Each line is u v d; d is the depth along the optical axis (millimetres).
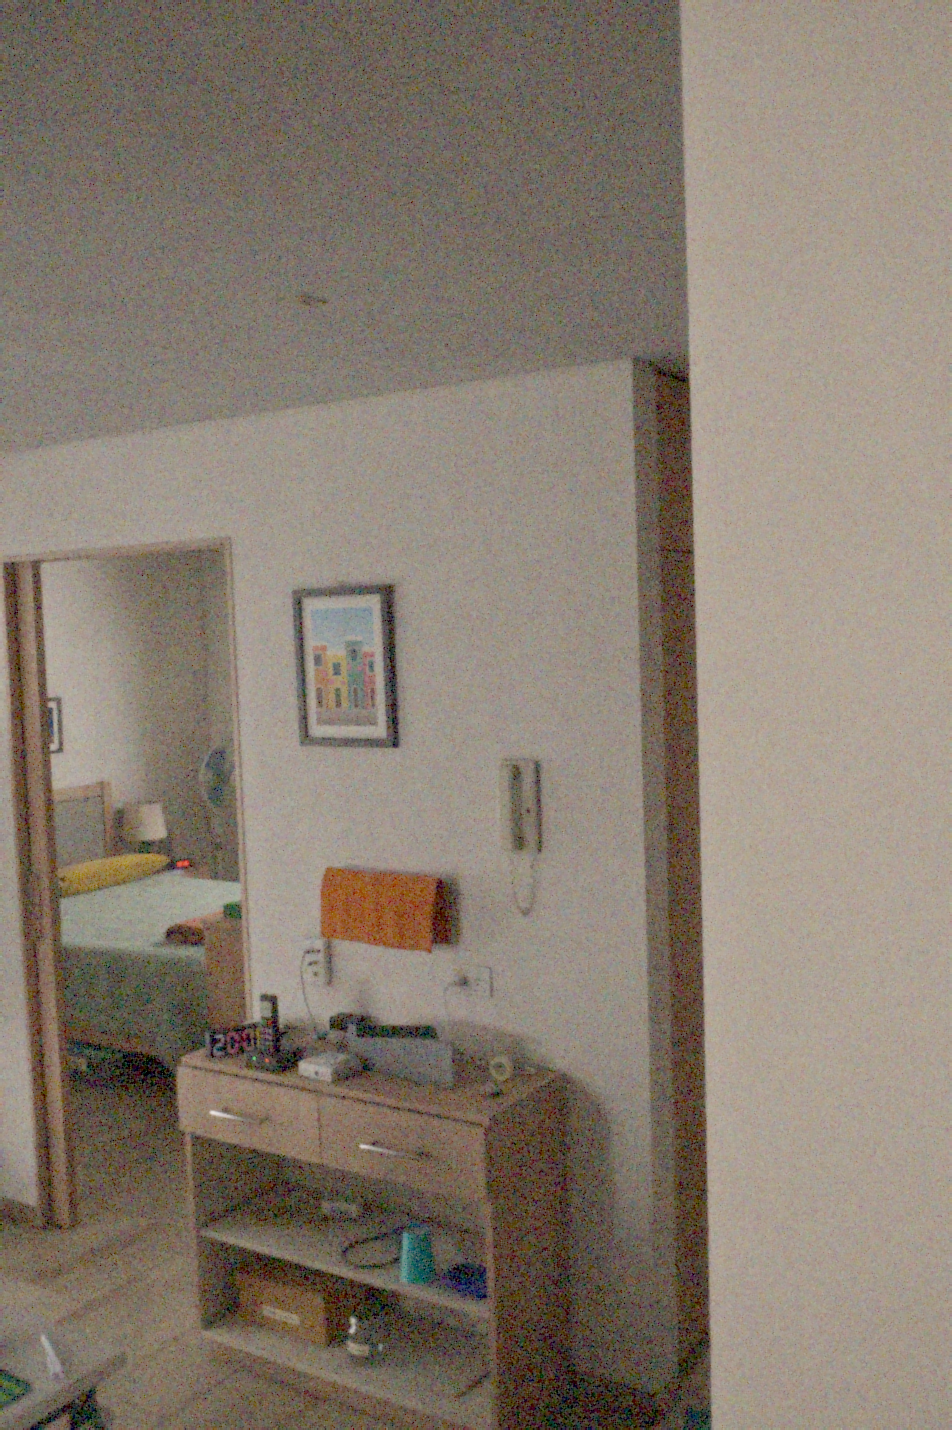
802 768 225
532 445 3073
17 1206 4266
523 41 1315
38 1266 3971
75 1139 4984
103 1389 3302
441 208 1837
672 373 3127
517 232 1962
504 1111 2927
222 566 8032
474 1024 3276
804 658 224
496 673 3169
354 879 3343
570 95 1456
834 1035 226
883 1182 223
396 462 3276
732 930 234
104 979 5423
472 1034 3282
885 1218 223
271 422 3475
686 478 3182
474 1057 3278
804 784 225
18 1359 2026
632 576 2964
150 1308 3702
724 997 236
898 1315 223
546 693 3101
